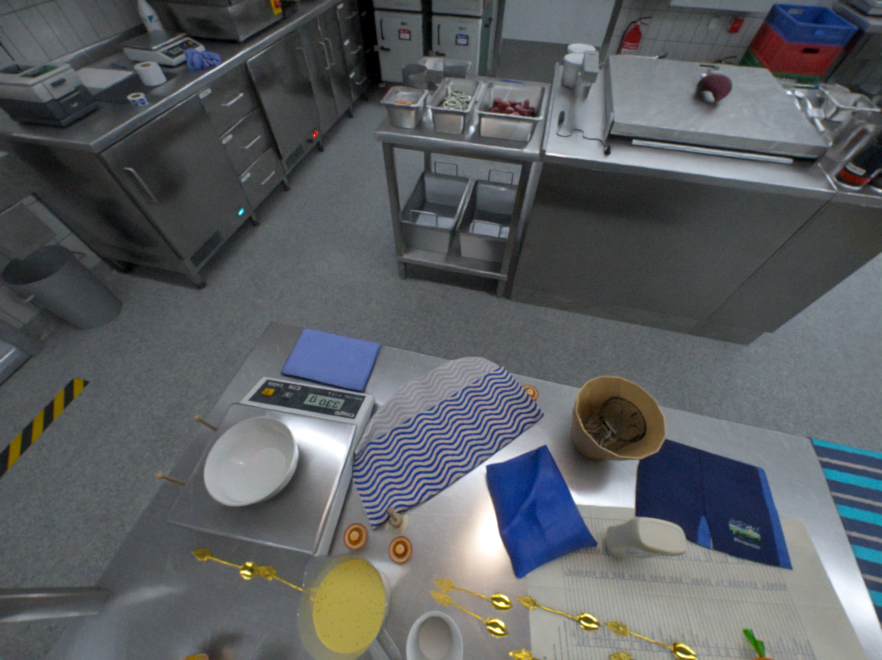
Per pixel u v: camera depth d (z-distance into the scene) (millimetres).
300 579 567
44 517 1412
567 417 731
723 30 3165
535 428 717
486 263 1997
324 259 2293
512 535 592
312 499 563
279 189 2749
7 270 1700
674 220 1440
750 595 559
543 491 636
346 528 610
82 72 1784
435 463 669
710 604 552
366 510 622
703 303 1740
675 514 620
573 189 1440
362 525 599
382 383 774
